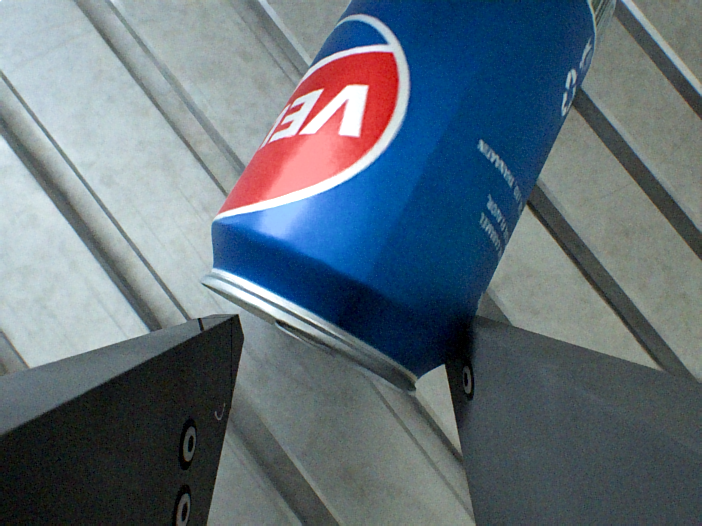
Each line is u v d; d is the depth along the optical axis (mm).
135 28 147
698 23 184
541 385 59
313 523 141
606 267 160
